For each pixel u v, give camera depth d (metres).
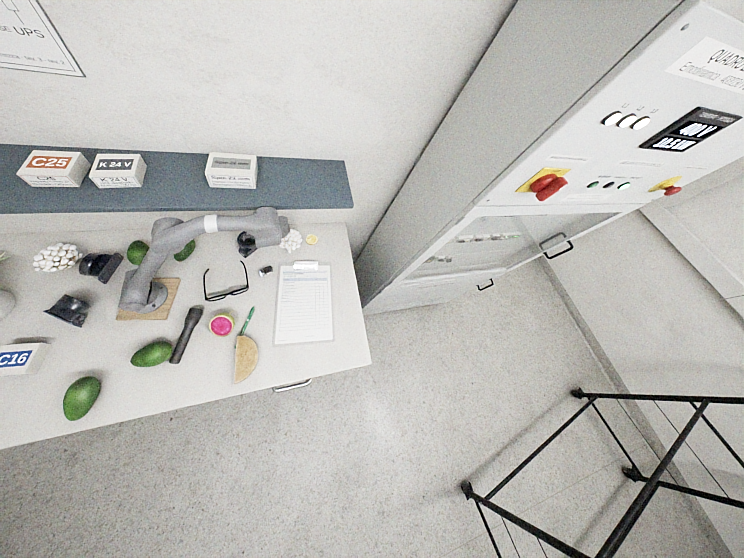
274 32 0.528
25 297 0.792
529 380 1.931
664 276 1.795
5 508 1.055
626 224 1.986
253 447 1.344
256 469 1.302
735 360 1.521
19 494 1.082
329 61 0.599
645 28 0.353
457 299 2.168
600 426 1.872
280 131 0.738
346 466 1.395
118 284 0.874
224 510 1.200
